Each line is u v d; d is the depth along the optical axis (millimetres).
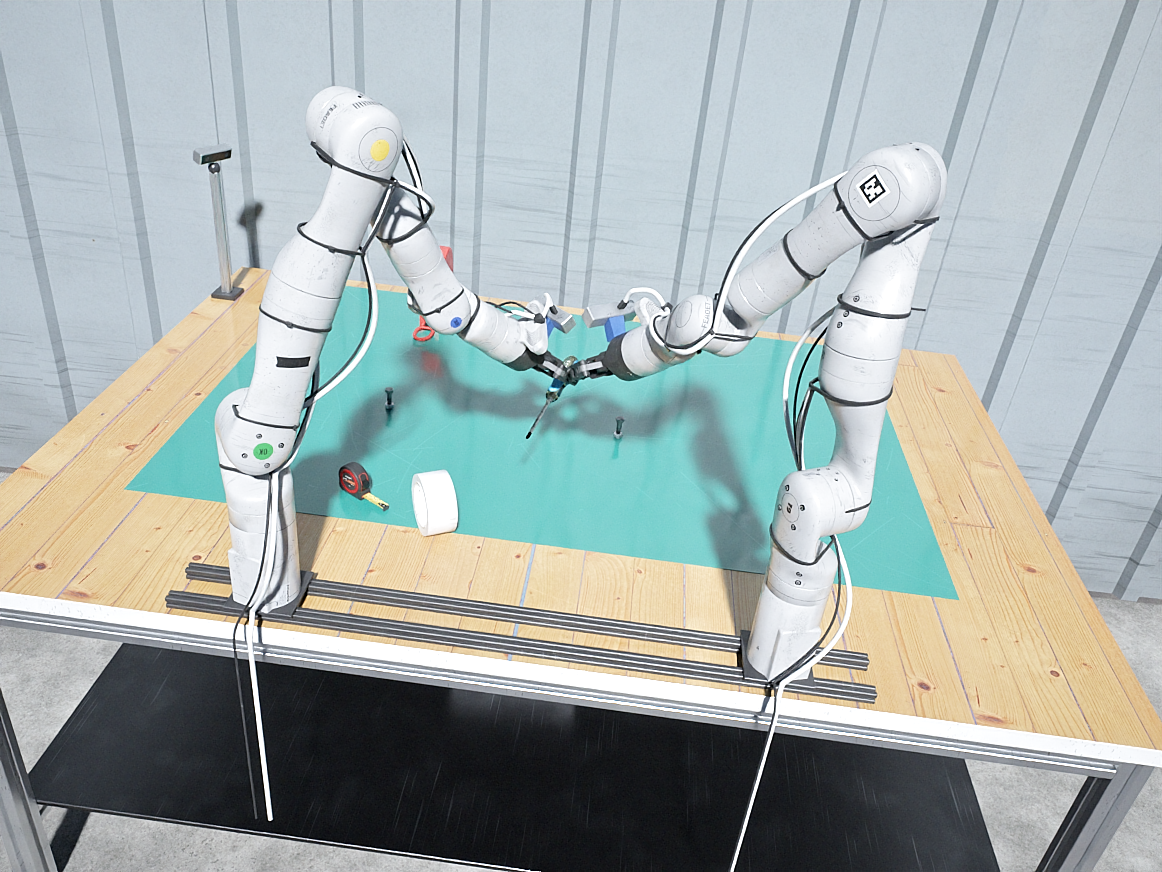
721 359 2319
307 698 2036
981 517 1832
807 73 2270
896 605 1583
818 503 1212
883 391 1152
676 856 1793
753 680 1371
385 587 1503
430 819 1812
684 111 2333
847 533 1744
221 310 2296
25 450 2993
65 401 2861
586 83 2288
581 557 1614
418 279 1315
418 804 1838
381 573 1531
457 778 1897
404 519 1656
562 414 2019
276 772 1870
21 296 2715
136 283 2639
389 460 1809
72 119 2443
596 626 1446
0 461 3022
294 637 1408
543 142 2394
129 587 1450
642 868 1765
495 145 2406
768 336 2464
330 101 1117
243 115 2400
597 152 2370
